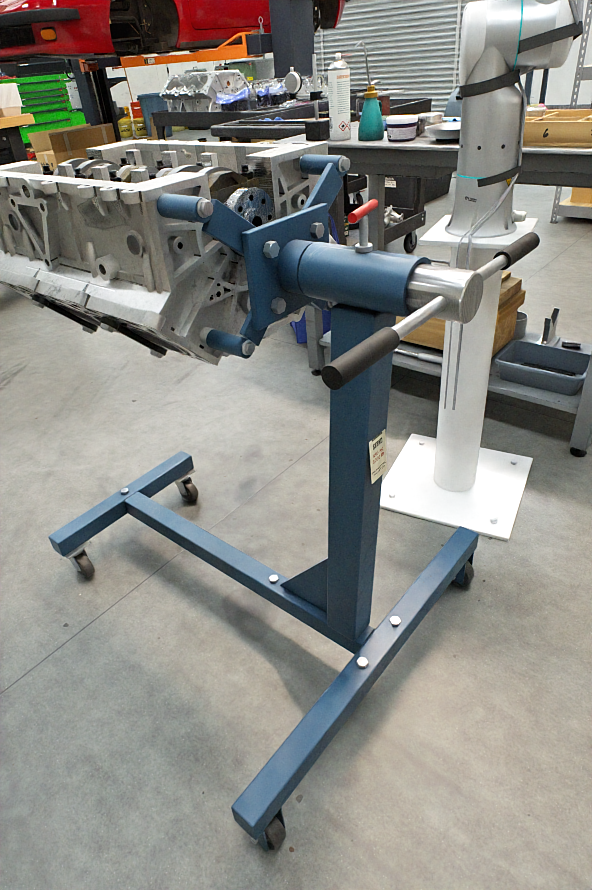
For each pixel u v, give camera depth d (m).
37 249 0.915
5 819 1.070
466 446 1.617
